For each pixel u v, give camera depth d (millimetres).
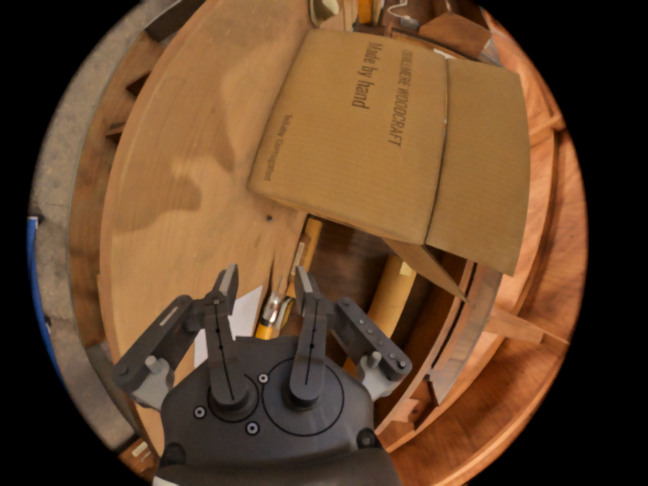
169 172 106
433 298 592
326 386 54
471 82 125
